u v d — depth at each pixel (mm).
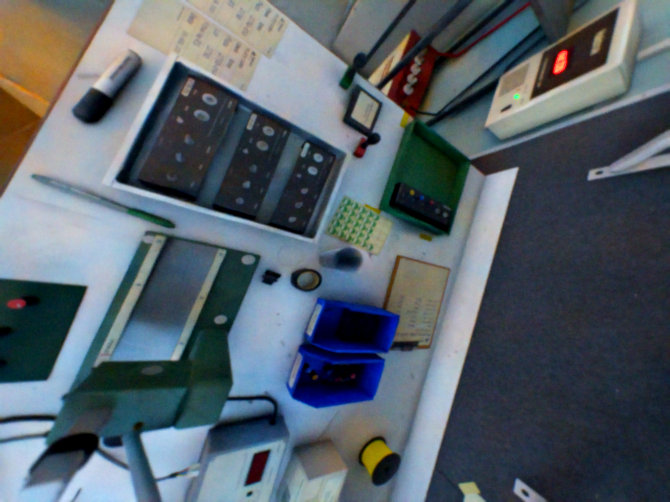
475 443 468
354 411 485
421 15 1033
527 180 574
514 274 521
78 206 256
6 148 737
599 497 327
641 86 456
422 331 573
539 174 555
